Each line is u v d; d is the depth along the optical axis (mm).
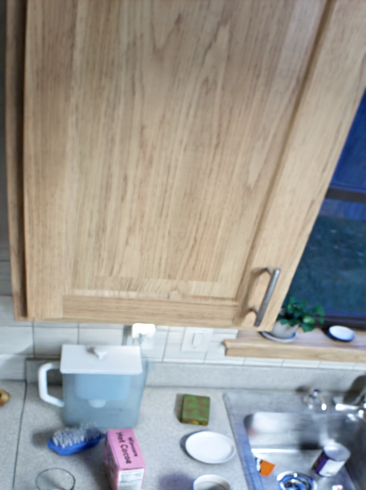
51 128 608
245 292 880
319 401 1533
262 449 1596
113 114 602
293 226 775
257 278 857
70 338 1322
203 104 602
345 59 557
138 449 1117
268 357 1438
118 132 625
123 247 782
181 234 772
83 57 539
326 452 1486
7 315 1235
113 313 891
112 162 661
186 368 1433
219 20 509
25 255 773
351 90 609
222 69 563
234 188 713
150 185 697
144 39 522
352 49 545
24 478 1176
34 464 1212
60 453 1219
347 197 1138
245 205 741
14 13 489
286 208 747
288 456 1597
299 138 651
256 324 892
